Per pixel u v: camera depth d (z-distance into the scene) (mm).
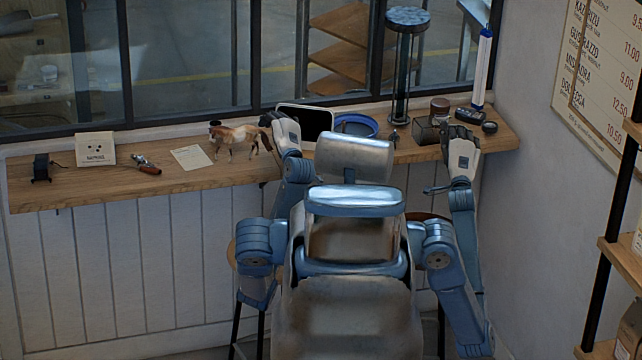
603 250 2749
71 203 3420
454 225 3319
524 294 4009
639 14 2999
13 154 3600
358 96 3923
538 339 3939
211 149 3685
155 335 4201
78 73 4978
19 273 3872
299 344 2731
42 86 4800
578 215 3524
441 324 3834
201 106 6029
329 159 2770
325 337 2719
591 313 2877
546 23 3576
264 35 6854
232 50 5563
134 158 3570
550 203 3710
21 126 5087
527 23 3711
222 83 6274
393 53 6113
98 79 6266
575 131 3441
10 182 3468
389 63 6002
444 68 6537
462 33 5340
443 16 7202
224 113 3792
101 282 3997
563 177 3593
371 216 2595
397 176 4129
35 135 3626
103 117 5643
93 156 3548
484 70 3897
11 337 4010
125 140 3693
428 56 6672
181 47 6666
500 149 3806
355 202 2598
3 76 4865
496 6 3873
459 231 3312
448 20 7149
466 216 3312
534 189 3818
